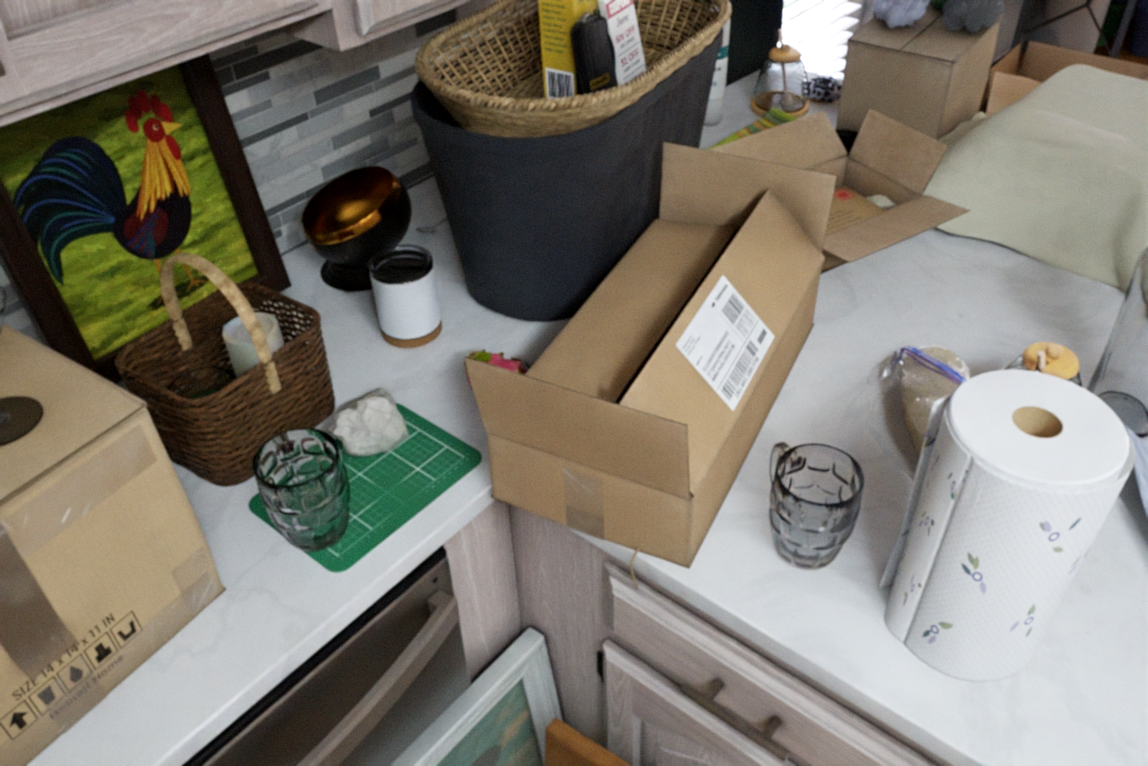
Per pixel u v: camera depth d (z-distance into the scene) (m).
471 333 1.389
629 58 1.345
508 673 1.337
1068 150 1.466
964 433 0.804
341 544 1.086
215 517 1.125
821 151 1.625
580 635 1.317
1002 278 1.469
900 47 1.671
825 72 3.098
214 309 1.236
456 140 1.199
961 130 1.740
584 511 1.069
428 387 1.298
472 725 1.318
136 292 1.308
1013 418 0.830
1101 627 0.984
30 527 0.806
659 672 1.228
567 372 1.122
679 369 1.033
